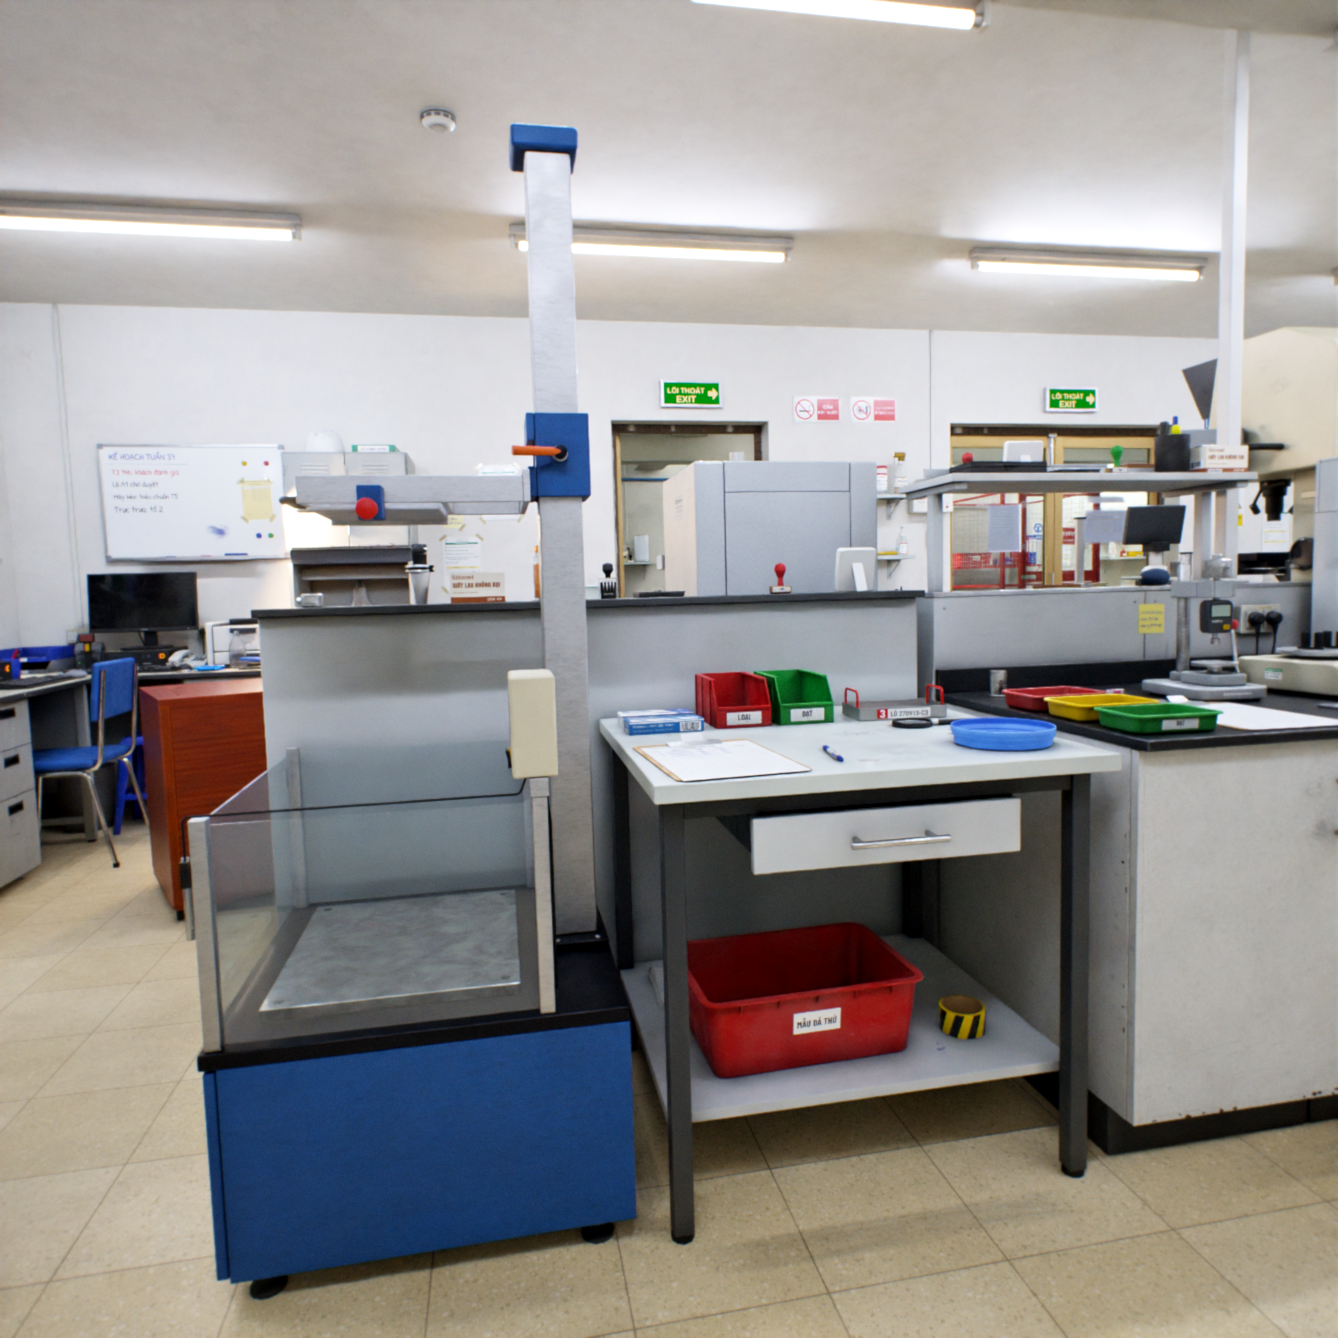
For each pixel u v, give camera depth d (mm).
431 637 1995
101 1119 1875
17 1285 1423
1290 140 3167
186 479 4674
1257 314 5286
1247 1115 1720
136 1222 1560
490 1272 1422
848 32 2476
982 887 2058
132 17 2331
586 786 1689
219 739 3026
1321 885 1629
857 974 1897
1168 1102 1601
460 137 2986
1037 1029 1866
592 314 4933
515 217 3633
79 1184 1667
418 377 4882
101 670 3629
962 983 1952
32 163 3084
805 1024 1612
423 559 2014
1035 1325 1293
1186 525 5863
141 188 3291
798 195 3500
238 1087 1328
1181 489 2448
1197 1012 1599
